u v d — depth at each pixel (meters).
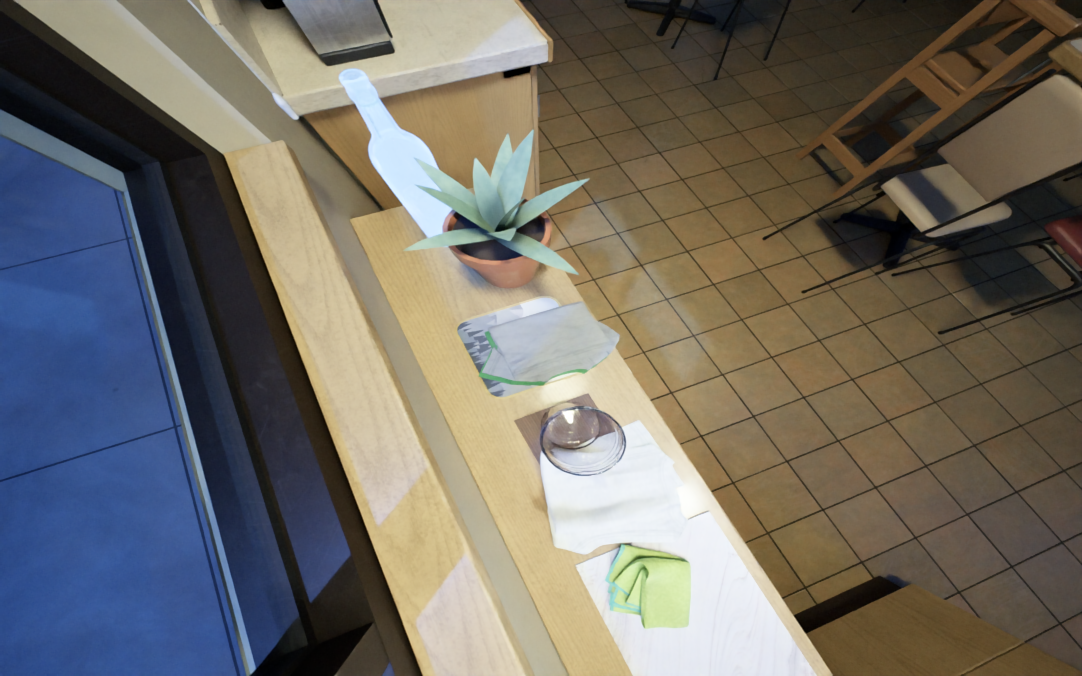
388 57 0.521
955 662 0.778
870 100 1.273
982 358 1.334
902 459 1.211
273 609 0.223
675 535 0.377
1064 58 0.801
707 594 0.365
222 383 0.266
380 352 0.311
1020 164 0.753
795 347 1.331
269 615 0.227
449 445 0.386
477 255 0.361
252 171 0.364
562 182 1.548
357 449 0.282
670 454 0.410
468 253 0.362
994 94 1.781
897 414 1.259
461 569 0.257
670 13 1.857
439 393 0.426
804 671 0.346
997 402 1.281
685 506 0.393
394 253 0.485
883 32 1.912
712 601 0.363
